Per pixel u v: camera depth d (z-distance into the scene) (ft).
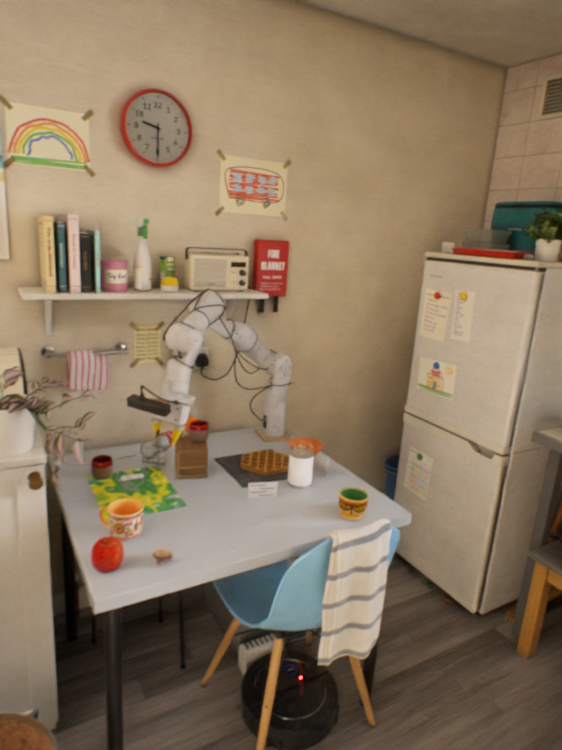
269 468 5.945
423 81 7.773
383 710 5.909
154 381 6.900
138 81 5.904
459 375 7.163
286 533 4.817
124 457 6.144
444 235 8.751
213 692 5.997
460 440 7.228
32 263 5.845
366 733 5.621
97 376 6.241
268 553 4.507
